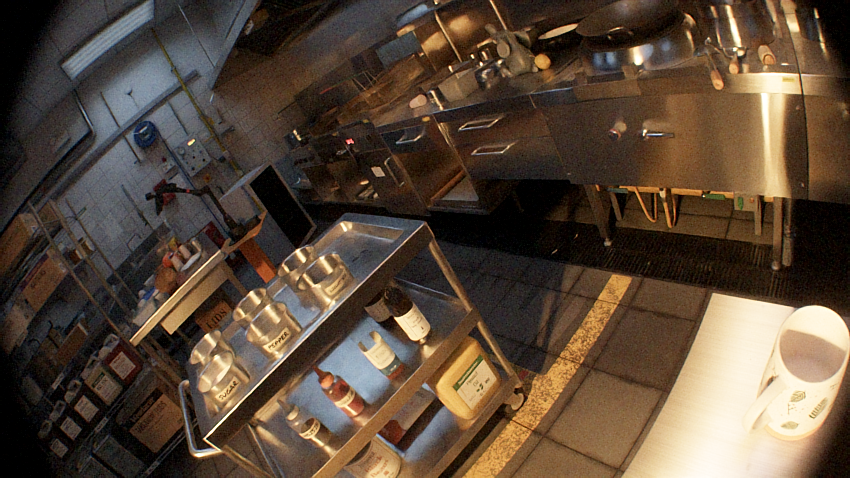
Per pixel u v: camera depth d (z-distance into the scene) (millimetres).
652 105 1110
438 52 2538
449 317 1169
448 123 1901
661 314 1334
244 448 1831
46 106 2653
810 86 623
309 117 4957
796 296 1084
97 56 2832
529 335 1616
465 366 1159
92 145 3373
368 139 2432
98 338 3597
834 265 931
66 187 3203
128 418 1755
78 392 1518
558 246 1985
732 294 1194
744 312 368
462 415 1208
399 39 2537
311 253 1080
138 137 3650
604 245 1820
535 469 1122
